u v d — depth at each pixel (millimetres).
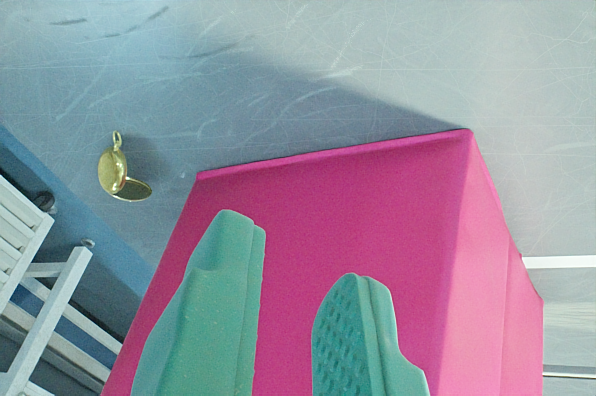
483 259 452
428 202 438
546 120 444
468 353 401
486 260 458
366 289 138
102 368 3847
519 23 386
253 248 126
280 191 522
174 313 102
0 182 2218
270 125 518
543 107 435
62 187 2398
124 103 539
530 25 385
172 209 665
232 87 492
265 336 430
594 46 386
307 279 445
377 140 503
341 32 424
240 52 460
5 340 3153
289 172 533
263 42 447
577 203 508
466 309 412
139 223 707
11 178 2434
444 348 368
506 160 487
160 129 557
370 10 404
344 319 134
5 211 2226
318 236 467
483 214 467
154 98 525
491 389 439
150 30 463
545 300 639
